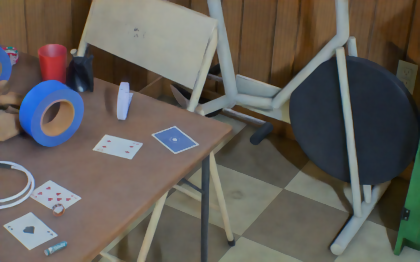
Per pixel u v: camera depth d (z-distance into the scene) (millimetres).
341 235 2528
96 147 1685
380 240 2577
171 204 2694
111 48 2242
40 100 1604
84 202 1526
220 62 2664
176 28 2117
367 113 2455
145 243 2169
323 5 2738
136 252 2481
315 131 2595
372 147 2503
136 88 3124
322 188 2806
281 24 2862
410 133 2412
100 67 2857
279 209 2696
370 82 2407
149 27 2167
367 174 2567
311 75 2503
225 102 2731
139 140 1715
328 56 2442
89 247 1418
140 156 1665
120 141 1708
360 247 2545
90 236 1443
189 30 2094
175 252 2490
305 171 2889
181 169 1634
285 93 2584
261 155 2963
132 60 2201
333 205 2726
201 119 1797
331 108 2517
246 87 2743
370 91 2419
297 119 2613
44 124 1751
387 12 2621
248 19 2927
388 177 2523
